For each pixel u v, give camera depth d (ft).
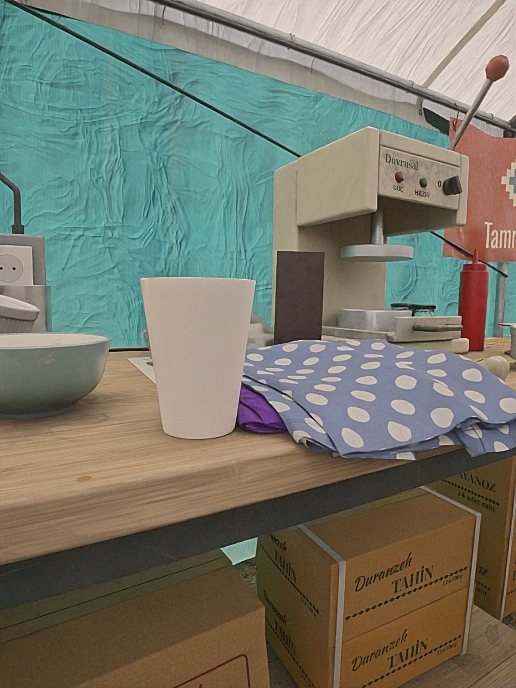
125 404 1.322
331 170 2.309
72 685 1.424
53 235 3.397
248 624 1.831
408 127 5.192
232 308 0.963
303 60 4.277
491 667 2.629
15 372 1.040
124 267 3.748
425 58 4.693
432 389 1.202
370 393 1.202
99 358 1.206
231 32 3.869
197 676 1.690
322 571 2.208
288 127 4.381
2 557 0.687
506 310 6.580
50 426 1.085
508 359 2.453
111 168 3.586
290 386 1.192
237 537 1.061
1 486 0.735
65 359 1.095
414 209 2.730
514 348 2.060
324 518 2.593
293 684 2.524
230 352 0.989
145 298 0.989
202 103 3.611
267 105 4.230
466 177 2.464
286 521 1.133
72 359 1.110
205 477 0.859
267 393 1.161
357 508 2.721
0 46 3.045
